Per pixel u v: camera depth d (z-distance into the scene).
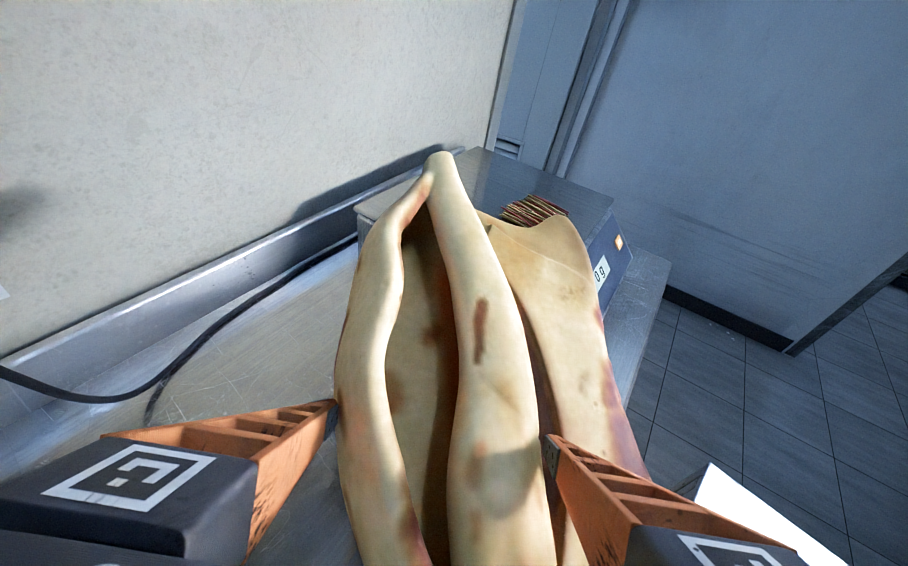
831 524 1.162
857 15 1.129
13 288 0.309
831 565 0.464
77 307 0.355
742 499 0.512
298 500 0.320
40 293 0.326
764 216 1.505
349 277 0.539
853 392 1.596
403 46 0.547
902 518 1.207
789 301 1.604
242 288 0.481
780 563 0.073
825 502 1.213
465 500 0.117
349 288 0.522
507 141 1.966
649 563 0.071
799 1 1.178
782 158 1.386
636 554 0.075
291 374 0.410
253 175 0.443
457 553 0.112
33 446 0.324
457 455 0.125
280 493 0.095
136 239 0.370
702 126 1.473
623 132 1.639
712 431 1.356
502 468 0.124
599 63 1.537
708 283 1.753
